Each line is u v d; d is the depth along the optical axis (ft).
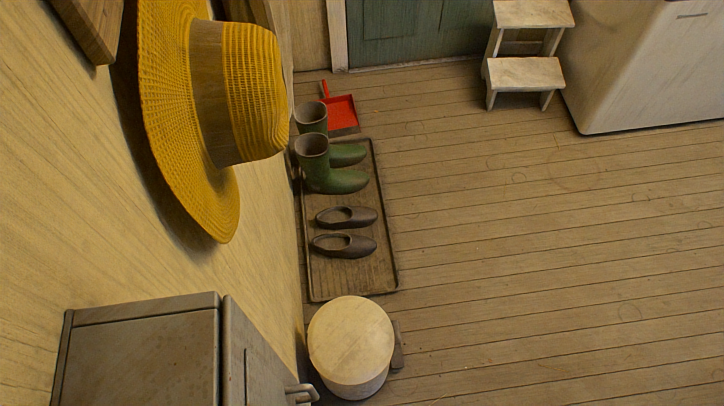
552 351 6.006
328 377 4.631
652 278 6.445
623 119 7.226
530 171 7.316
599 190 7.130
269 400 1.266
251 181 3.552
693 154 7.405
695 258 6.573
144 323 0.983
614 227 6.827
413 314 6.274
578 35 7.142
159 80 1.464
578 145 7.535
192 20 1.781
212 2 2.962
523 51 7.908
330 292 6.429
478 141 7.617
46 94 1.035
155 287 1.495
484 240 6.771
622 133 7.632
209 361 0.943
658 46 5.933
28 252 0.908
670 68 6.334
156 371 0.936
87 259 1.115
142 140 1.544
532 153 7.479
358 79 8.316
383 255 6.670
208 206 1.786
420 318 6.246
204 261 2.066
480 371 5.909
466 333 6.138
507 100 8.012
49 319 0.945
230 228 2.141
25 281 0.888
